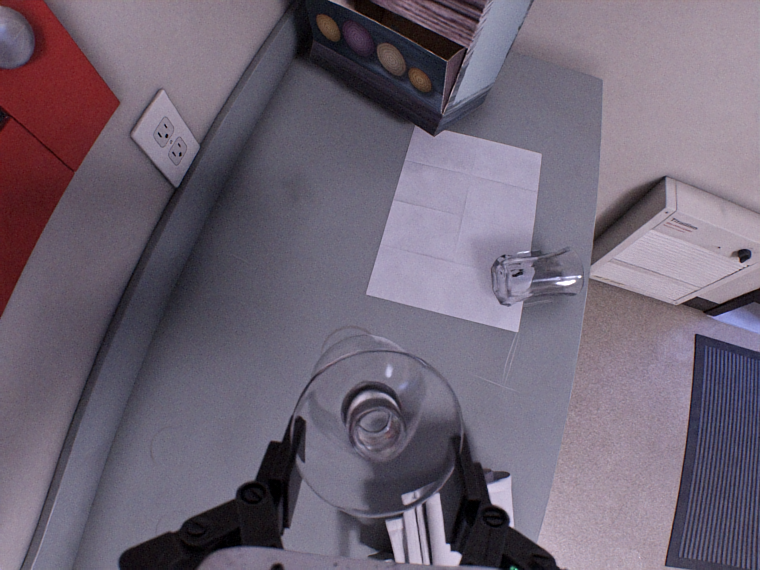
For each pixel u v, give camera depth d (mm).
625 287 1294
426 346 514
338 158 609
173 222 498
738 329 1408
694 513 1179
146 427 479
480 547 116
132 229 445
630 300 1457
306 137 623
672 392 1336
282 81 665
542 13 632
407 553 396
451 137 620
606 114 790
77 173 341
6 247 214
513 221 571
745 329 1407
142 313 482
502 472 419
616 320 1432
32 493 354
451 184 591
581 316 525
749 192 806
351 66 555
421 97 514
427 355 510
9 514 325
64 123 232
